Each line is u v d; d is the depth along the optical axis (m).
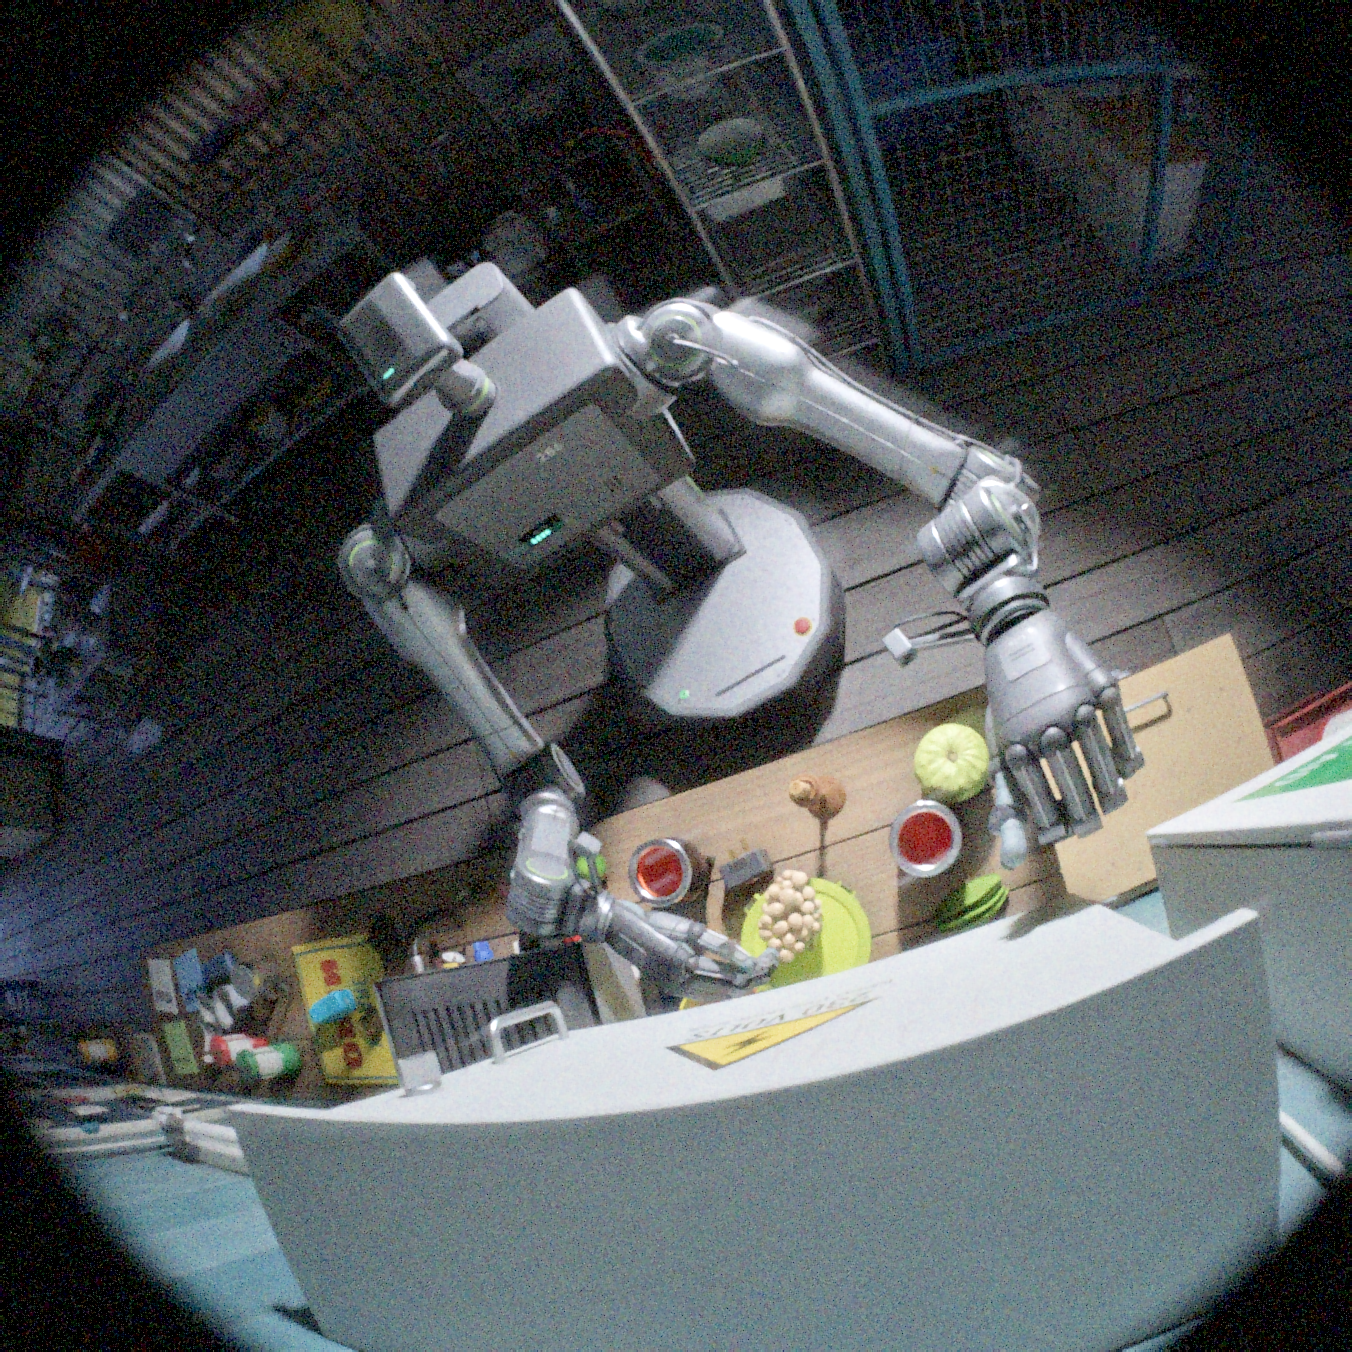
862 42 1.749
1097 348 1.829
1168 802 1.117
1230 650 1.117
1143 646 1.658
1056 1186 0.178
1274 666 1.507
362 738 2.447
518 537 1.039
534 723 2.208
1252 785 0.555
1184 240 1.535
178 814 2.829
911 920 0.948
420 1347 0.236
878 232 1.464
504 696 1.094
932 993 0.358
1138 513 1.718
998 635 0.509
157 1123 0.669
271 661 2.728
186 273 2.134
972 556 0.538
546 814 1.019
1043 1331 0.160
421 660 1.034
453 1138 0.253
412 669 2.418
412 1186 0.255
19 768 3.224
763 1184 0.212
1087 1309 0.157
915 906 0.950
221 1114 1.005
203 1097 1.168
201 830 2.736
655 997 1.041
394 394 0.696
